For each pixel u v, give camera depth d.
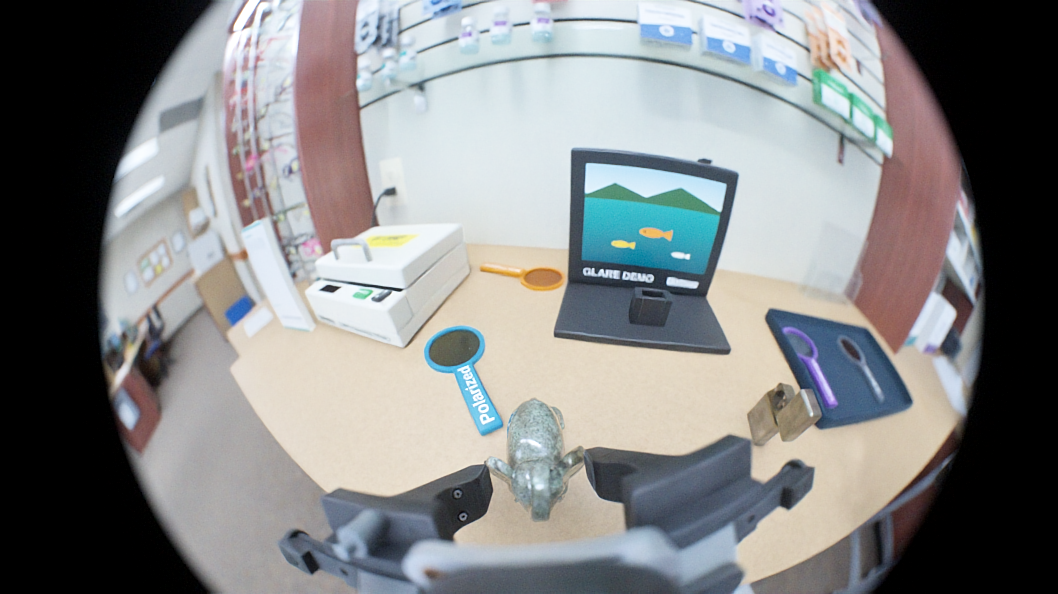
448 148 0.420
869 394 0.121
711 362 0.237
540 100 0.342
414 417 0.193
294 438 0.145
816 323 0.255
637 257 0.318
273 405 0.167
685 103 0.286
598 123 0.347
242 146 0.369
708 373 0.225
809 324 0.261
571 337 0.276
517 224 0.487
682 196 0.258
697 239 0.282
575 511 0.131
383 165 0.457
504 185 0.446
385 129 0.409
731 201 0.241
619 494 0.084
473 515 0.082
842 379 0.162
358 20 0.183
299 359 0.235
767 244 0.369
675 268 0.312
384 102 0.370
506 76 0.323
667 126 0.319
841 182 0.224
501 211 0.478
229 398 0.827
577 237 0.323
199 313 1.748
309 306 0.342
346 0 0.157
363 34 0.206
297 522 0.450
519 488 0.098
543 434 0.130
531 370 0.244
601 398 0.214
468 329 0.290
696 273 0.307
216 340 1.302
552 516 0.129
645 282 0.336
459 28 0.267
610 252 0.324
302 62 0.181
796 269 0.369
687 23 0.156
